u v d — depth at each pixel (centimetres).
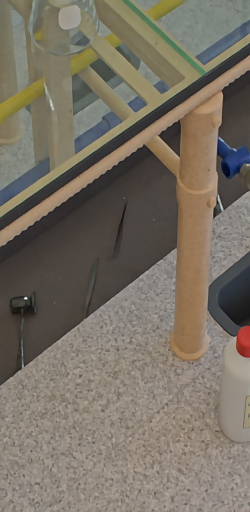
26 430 170.0
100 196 214.3
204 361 177.5
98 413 171.7
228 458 166.5
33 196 131.5
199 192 155.0
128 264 203.7
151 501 162.3
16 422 170.9
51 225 209.4
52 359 178.1
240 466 165.7
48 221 208.1
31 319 196.3
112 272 202.6
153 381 175.2
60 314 196.9
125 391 174.2
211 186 155.6
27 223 132.6
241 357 158.8
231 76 147.9
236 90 231.3
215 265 189.7
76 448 168.0
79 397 173.6
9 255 204.9
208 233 161.8
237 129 225.2
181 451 167.4
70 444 168.4
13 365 190.3
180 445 168.0
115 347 179.4
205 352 178.4
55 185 133.4
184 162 153.3
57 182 133.3
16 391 174.4
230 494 162.8
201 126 147.2
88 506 162.0
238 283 189.5
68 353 178.8
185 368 176.7
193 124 147.3
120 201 213.4
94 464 166.2
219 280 187.2
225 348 161.8
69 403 172.9
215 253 191.3
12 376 176.2
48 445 168.4
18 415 171.7
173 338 179.5
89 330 181.6
